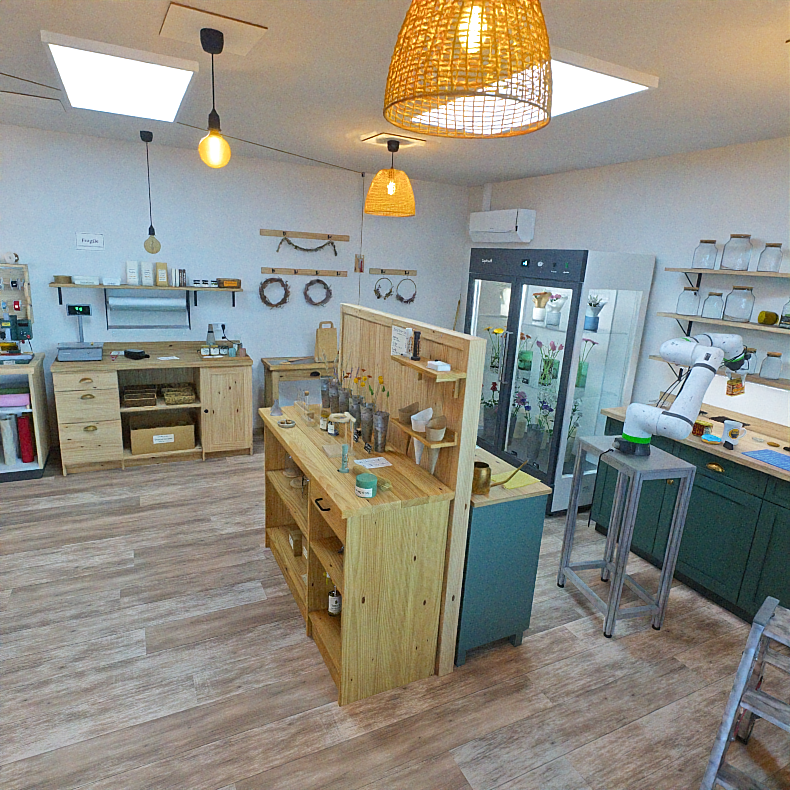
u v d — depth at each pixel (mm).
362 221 5375
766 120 2751
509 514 2361
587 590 2887
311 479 2275
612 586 2673
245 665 2408
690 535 3132
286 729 2097
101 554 3194
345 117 3190
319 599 2587
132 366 4196
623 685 2422
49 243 4267
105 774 1878
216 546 3352
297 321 5335
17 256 4126
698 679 2485
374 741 2068
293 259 5163
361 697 2256
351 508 1976
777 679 2514
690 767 2038
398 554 2151
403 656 2305
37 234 4218
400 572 2179
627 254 3637
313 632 2590
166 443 4558
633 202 3970
